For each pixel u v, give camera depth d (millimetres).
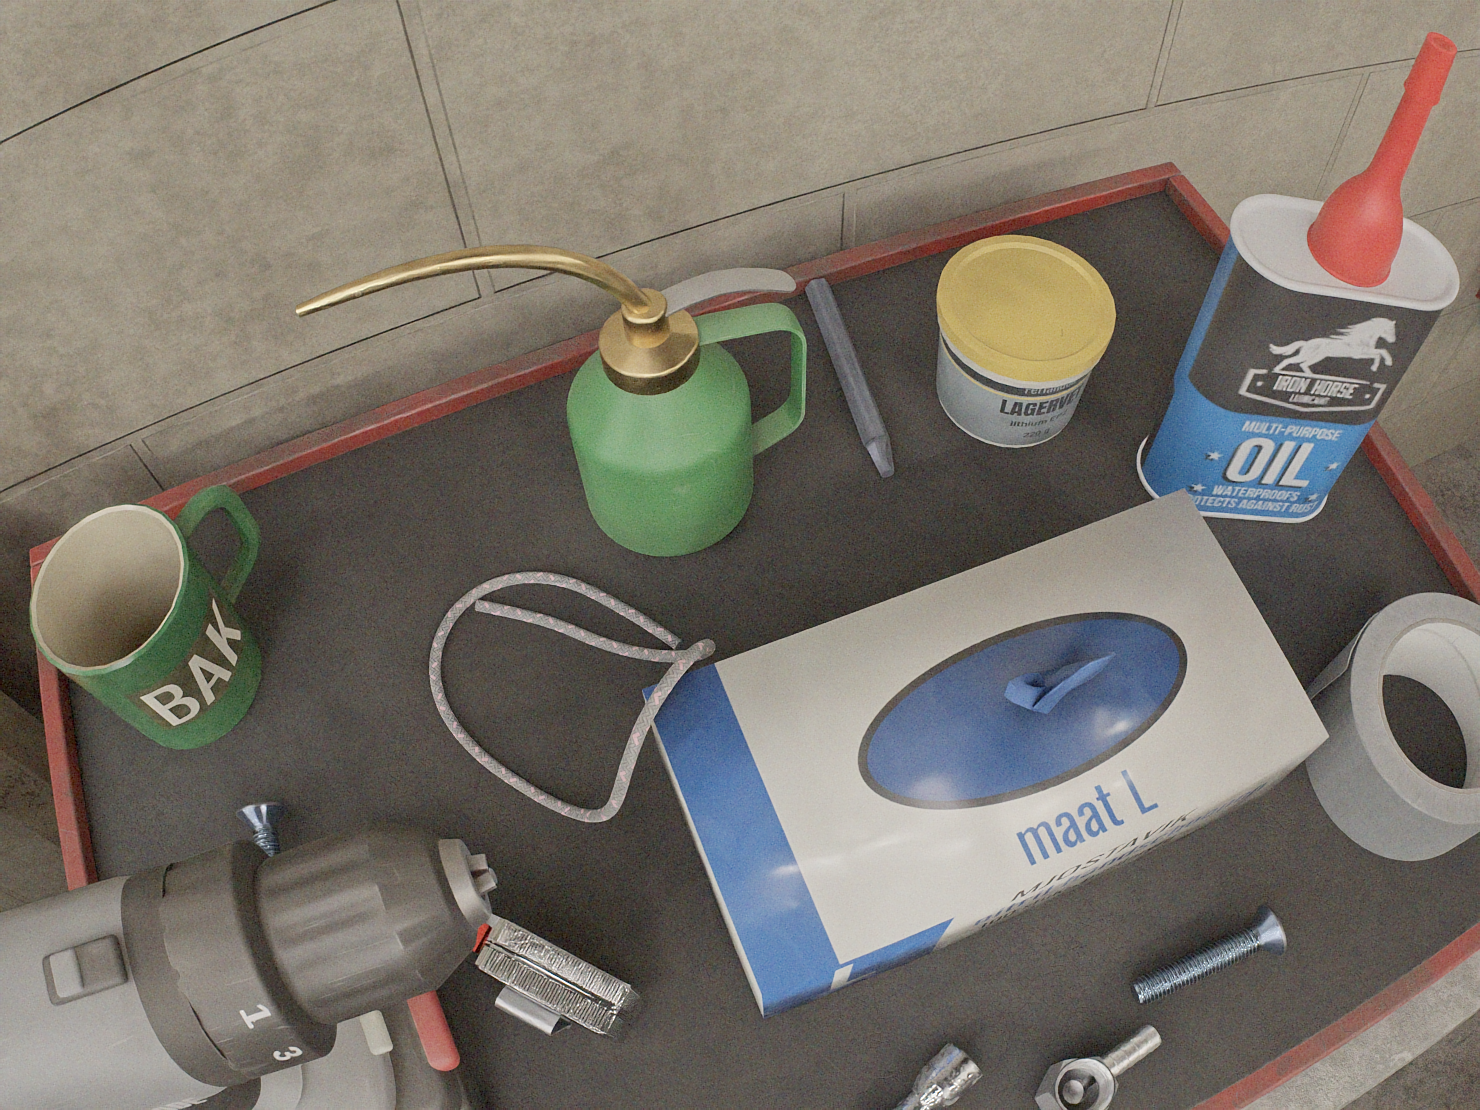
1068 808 411
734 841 410
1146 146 747
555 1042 442
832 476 564
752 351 601
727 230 677
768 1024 444
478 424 585
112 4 401
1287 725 422
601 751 502
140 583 502
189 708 473
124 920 252
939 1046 437
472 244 609
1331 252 404
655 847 481
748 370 595
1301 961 443
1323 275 409
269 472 568
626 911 468
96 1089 239
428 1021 404
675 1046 441
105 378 569
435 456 577
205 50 443
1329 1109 458
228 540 558
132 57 427
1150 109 715
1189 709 427
